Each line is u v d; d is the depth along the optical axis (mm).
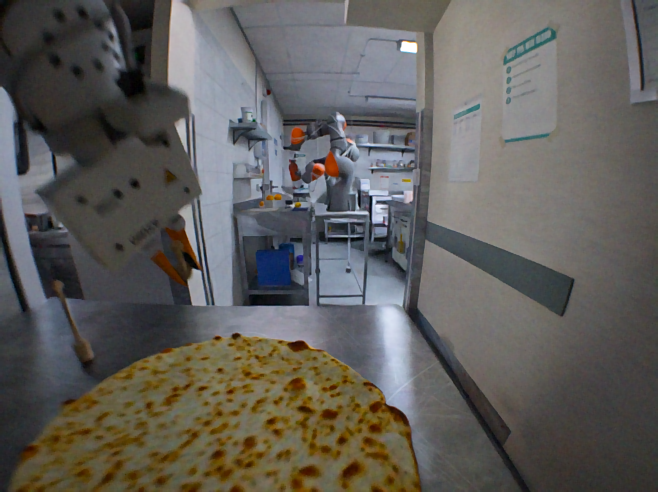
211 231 1415
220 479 133
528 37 475
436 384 233
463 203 906
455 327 963
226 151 1629
